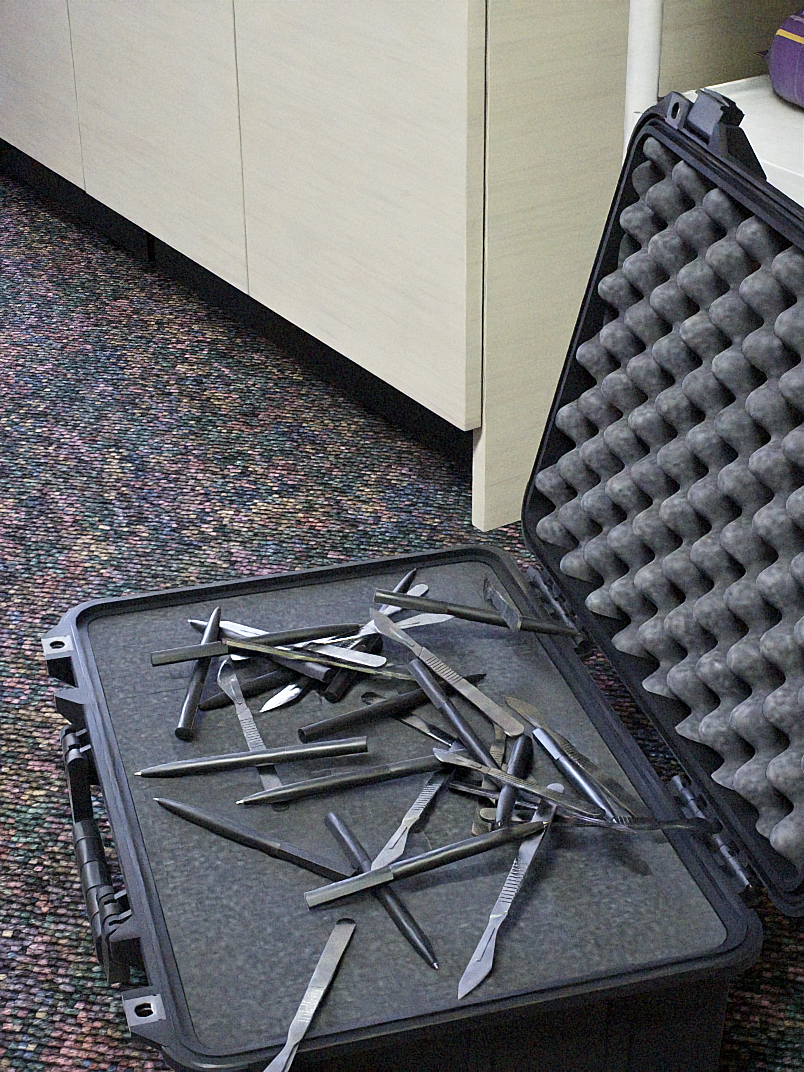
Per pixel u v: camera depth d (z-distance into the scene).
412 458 1.807
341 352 1.764
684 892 1.072
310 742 1.200
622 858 1.098
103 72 2.031
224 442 1.840
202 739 1.204
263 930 1.047
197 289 2.162
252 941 1.040
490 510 1.675
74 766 1.201
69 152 2.167
